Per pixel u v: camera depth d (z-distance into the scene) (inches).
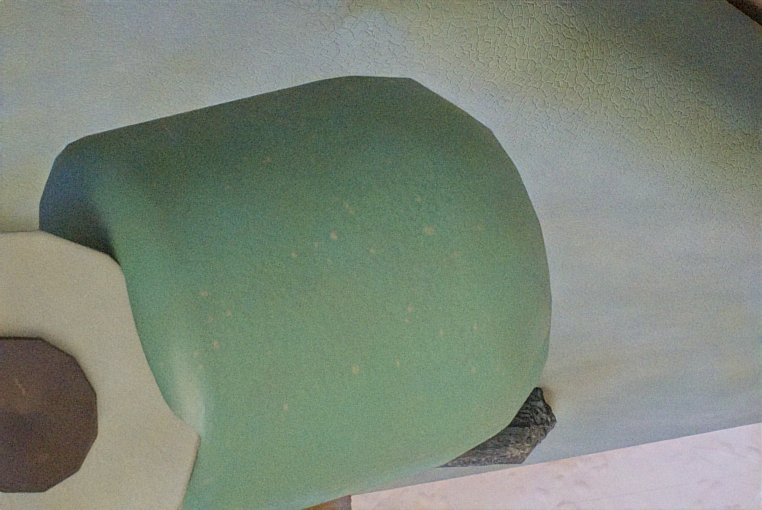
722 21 15.32
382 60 12.63
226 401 4.40
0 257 4.33
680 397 22.14
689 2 14.84
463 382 4.67
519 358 4.76
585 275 17.40
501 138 14.07
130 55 12.35
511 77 13.23
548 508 27.71
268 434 4.49
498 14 12.71
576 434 23.72
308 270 4.47
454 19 12.47
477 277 4.63
